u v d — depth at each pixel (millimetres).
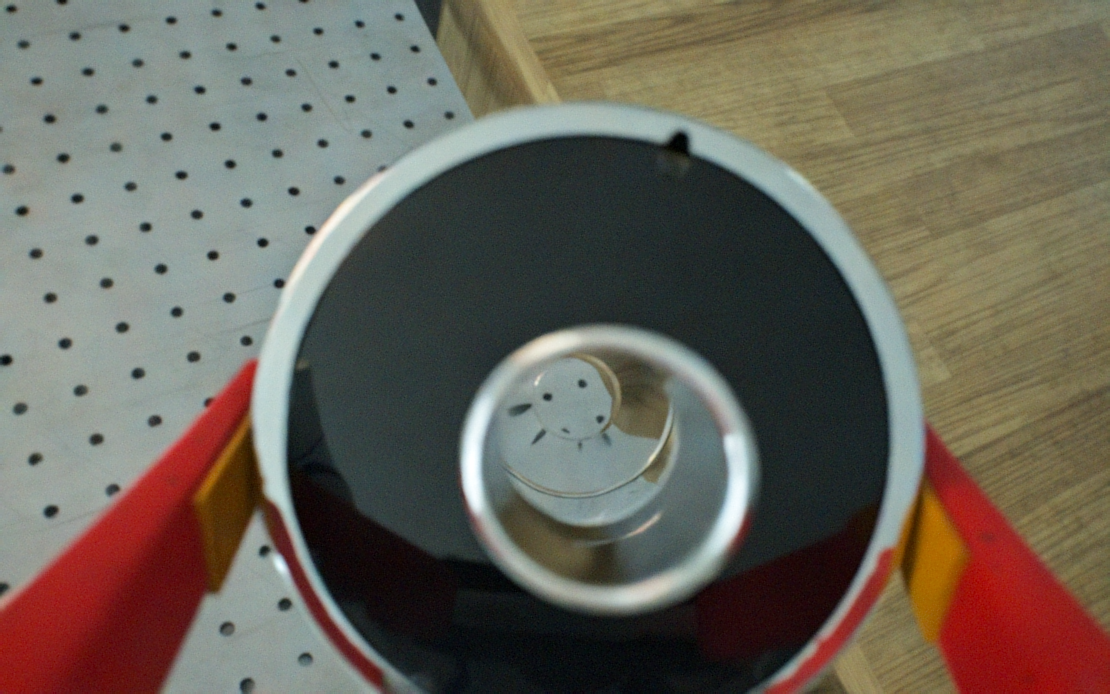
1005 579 79
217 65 518
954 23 655
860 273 90
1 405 416
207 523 82
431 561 88
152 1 526
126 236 463
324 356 89
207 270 466
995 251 573
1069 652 71
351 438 88
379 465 88
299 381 89
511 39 571
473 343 87
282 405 89
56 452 413
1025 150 618
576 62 554
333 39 545
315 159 508
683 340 87
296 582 89
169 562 76
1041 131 630
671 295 88
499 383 58
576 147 89
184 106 502
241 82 521
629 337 55
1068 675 69
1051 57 666
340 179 511
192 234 472
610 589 58
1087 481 517
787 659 89
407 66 550
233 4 538
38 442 413
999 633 76
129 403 430
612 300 87
